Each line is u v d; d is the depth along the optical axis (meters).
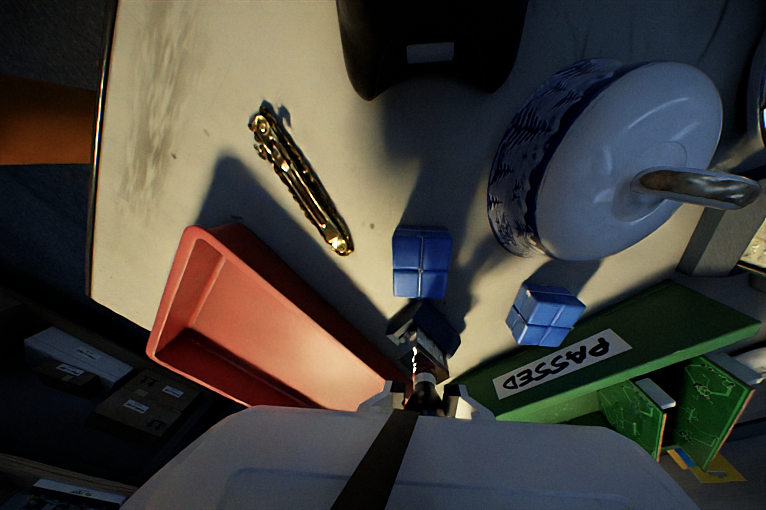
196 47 0.101
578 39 0.097
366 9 0.077
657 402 0.148
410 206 0.148
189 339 0.234
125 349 1.161
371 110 0.117
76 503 0.834
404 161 0.132
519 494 0.074
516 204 0.117
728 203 0.059
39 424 1.110
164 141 0.126
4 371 1.080
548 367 0.199
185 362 0.224
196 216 0.155
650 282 0.178
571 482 0.076
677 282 0.176
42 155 0.339
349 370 0.264
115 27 0.096
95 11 0.512
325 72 0.107
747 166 0.124
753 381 0.125
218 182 0.141
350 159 0.132
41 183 0.780
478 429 0.097
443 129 0.121
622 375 0.160
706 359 0.141
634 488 0.074
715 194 0.057
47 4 0.498
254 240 0.159
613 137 0.074
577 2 0.090
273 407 0.108
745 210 0.124
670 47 0.096
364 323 0.219
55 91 0.339
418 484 0.076
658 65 0.069
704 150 0.073
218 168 0.136
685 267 0.161
